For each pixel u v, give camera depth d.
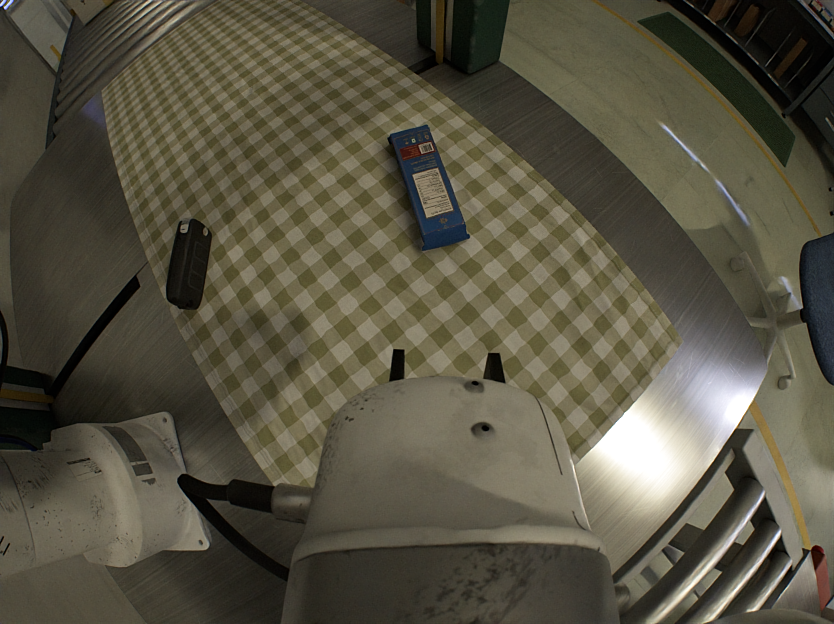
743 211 1.170
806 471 0.906
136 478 0.198
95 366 0.284
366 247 0.303
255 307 0.294
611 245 0.303
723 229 1.148
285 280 0.299
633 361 0.280
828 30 0.562
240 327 0.291
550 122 0.332
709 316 0.288
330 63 0.355
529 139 0.327
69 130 0.371
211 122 0.342
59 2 0.989
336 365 0.283
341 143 0.327
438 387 0.100
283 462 0.267
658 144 1.230
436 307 0.292
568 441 0.268
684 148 1.231
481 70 0.349
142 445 0.231
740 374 0.274
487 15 0.271
